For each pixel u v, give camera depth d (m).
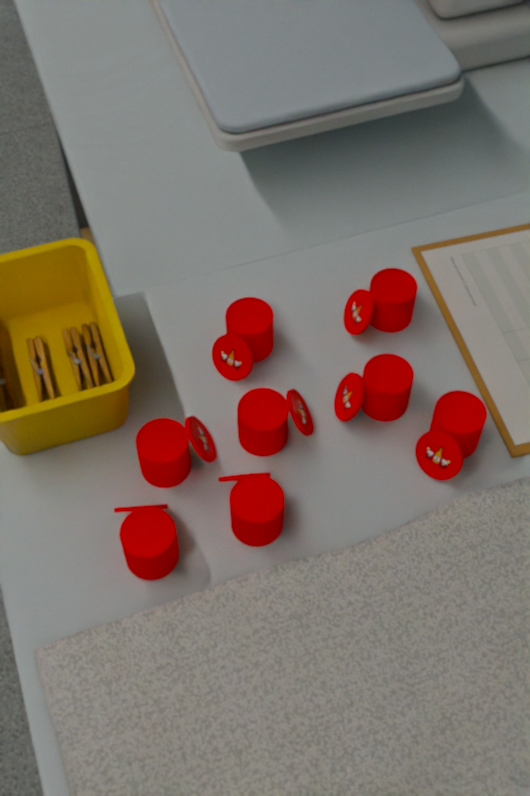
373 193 1.007
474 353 0.809
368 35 0.987
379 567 0.693
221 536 0.720
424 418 0.777
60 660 0.657
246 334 0.779
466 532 0.708
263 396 0.744
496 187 1.011
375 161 1.035
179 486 0.744
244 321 0.786
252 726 0.632
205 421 0.777
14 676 1.556
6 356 0.812
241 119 0.915
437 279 0.855
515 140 1.052
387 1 1.020
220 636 0.665
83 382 0.796
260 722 0.634
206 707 0.639
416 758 0.620
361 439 0.767
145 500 0.737
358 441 0.766
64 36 1.161
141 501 0.737
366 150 1.044
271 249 0.964
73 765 0.621
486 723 0.632
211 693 0.644
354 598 0.680
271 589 0.684
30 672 0.663
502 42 1.093
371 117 0.952
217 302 0.847
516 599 0.680
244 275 0.865
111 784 0.612
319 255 0.878
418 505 0.733
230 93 0.937
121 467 0.754
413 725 0.632
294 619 0.672
